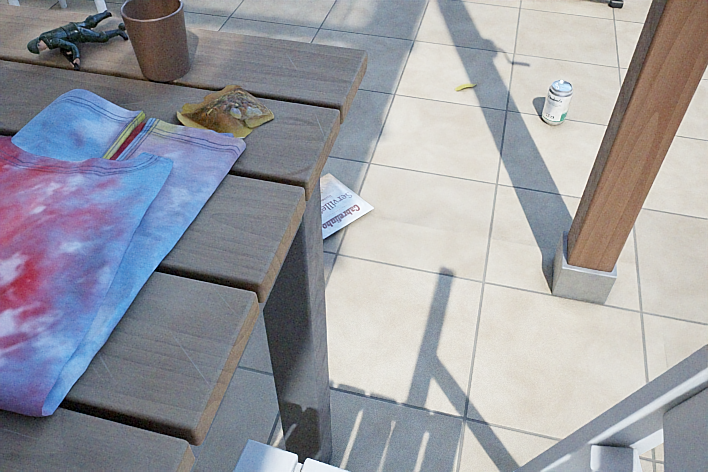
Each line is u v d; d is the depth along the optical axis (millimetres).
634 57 995
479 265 1379
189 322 368
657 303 1307
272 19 2168
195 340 359
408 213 1493
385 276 1356
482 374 1187
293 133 496
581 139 1699
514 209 1505
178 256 404
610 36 2098
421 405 1141
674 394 404
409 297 1316
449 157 1642
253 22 2152
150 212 426
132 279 380
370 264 1380
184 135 484
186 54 547
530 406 1140
